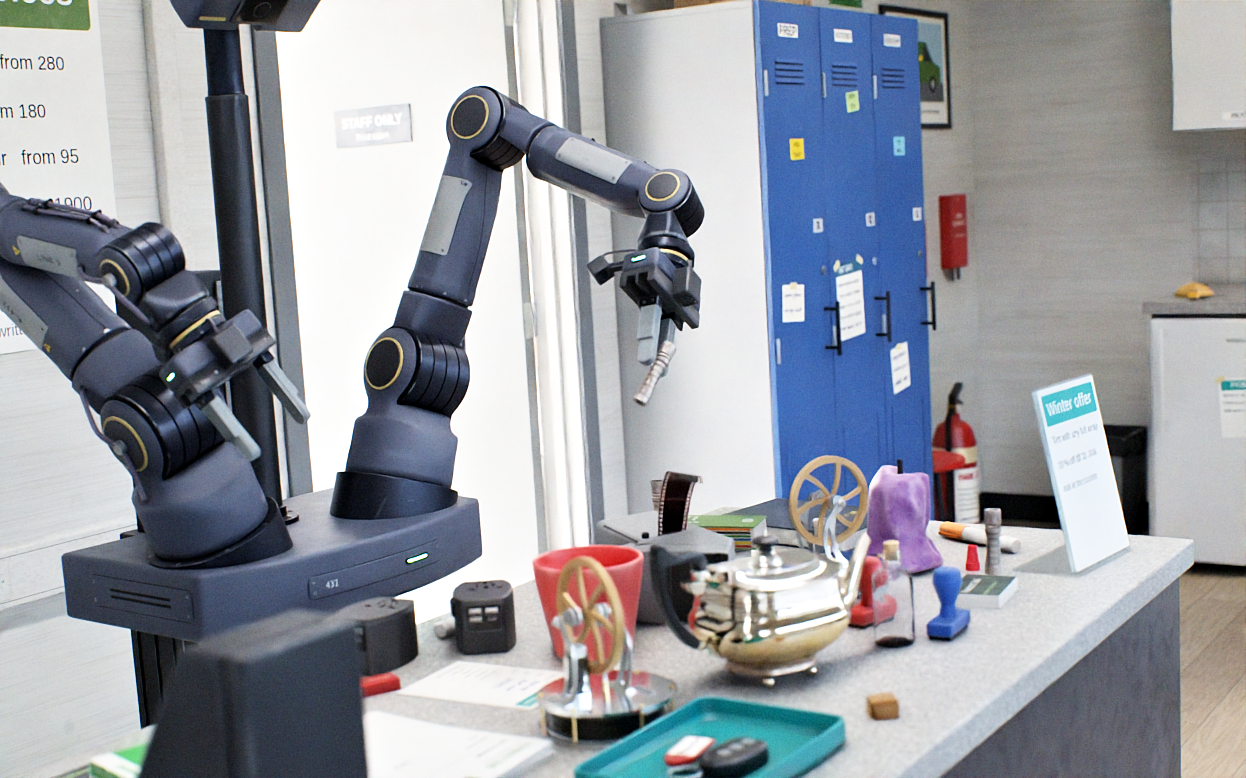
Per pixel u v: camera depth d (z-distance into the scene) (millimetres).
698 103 3999
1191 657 4460
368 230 4373
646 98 4079
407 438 2051
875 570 1650
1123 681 1763
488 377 4196
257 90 3160
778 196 3976
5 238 1764
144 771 871
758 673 1470
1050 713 1570
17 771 2749
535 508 4166
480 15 4047
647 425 4216
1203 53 5375
